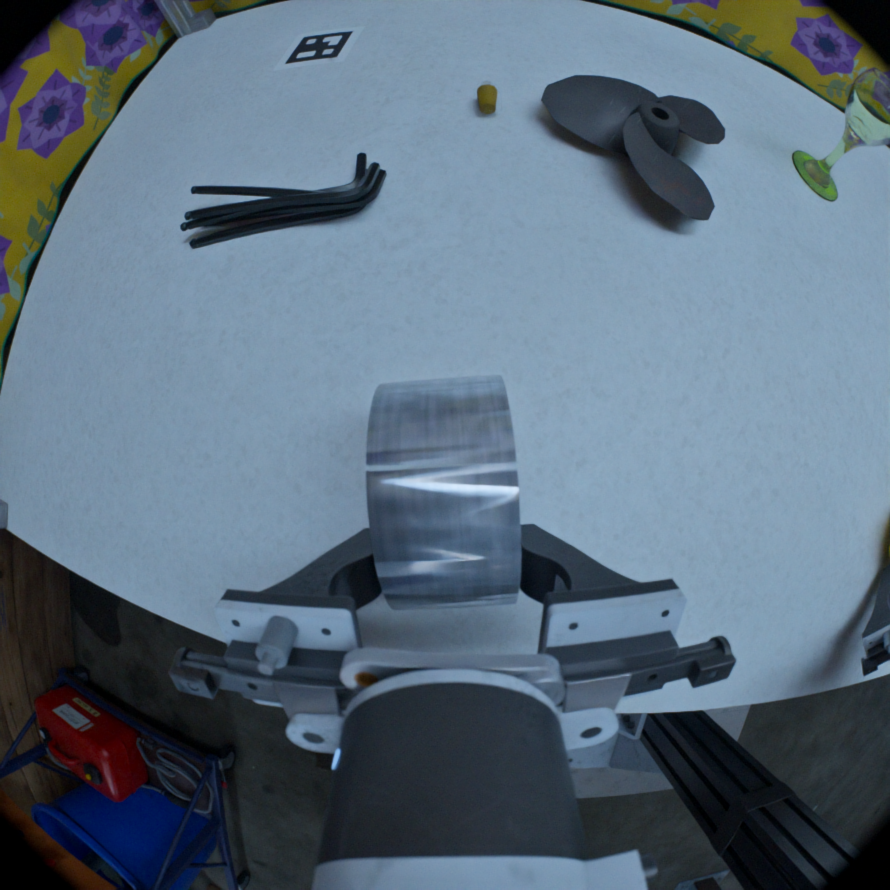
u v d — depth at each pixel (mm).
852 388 248
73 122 262
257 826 957
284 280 274
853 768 839
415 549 154
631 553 247
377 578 171
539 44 292
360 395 263
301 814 961
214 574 257
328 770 978
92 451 270
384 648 248
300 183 282
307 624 113
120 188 298
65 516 267
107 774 666
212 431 266
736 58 288
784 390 251
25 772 594
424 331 265
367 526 256
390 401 171
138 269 284
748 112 277
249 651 113
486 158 277
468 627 247
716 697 233
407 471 154
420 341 265
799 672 229
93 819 576
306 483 260
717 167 271
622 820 916
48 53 154
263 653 102
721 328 258
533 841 50
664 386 256
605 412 256
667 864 872
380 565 157
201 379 270
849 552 236
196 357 272
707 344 257
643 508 249
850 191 265
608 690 104
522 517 252
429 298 267
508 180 274
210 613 255
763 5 196
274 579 255
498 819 54
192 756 828
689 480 249
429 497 152
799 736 900
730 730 509
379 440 159
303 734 95
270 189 253
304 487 260
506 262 268
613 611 112
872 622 199
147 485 265
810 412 249
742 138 274
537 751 72
